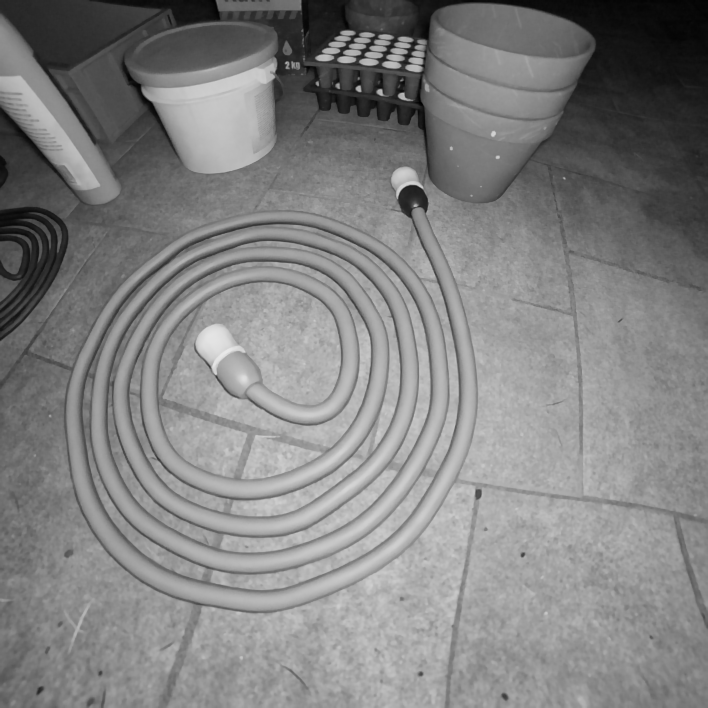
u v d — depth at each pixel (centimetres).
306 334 34.5
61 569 23.3
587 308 37.0
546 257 40.4
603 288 38.5
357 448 28.2
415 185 40.9
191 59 34.7
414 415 30.9
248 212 42.8
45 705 20.0
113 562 23.8
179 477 26.3
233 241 38.5
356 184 45.6
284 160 48.3
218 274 38.0
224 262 37.1
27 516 25.0
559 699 20.4
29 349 32.9
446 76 30.6
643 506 26.6
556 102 29.6
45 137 34.3
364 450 29.4
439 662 21.3
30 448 27.8
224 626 22.1
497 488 27.8
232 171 47.1
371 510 25.6
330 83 50.5
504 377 32.7
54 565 23.4
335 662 21.3
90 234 41.4
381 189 45.2
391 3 60.1
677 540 25.1
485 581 24.1
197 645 21.4
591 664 21.3
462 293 37.3
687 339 35.3
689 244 43.2
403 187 41.1
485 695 20.4
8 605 22.3
